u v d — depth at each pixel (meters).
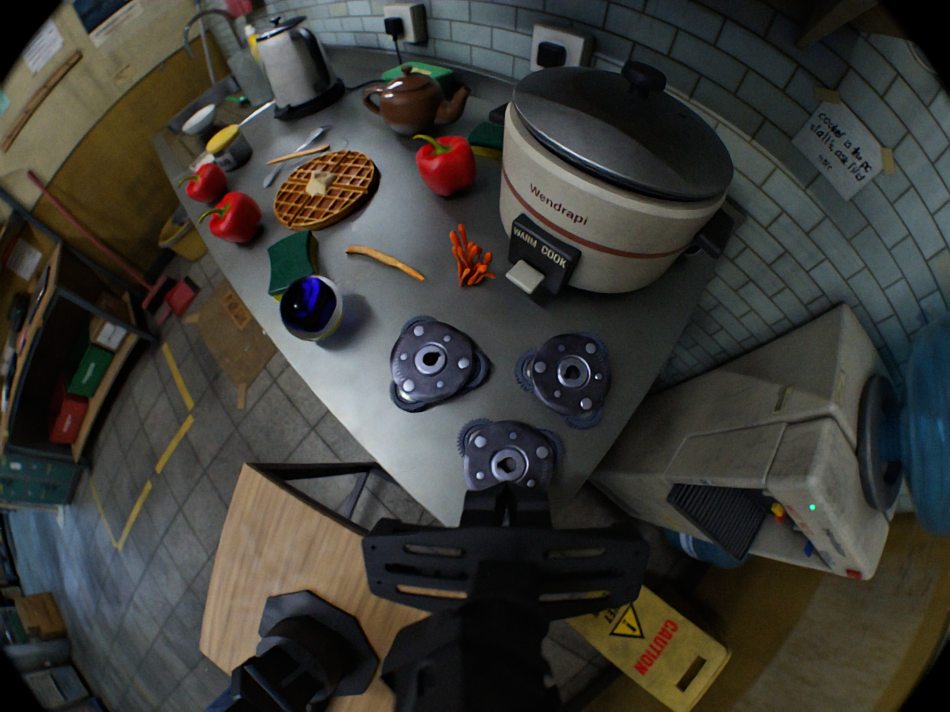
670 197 0.189
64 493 0.914
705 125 0.201
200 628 0.866
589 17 0.247
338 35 0.505
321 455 1.135
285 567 0.379
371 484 1.102
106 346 1.048
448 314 0.355
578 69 0.217
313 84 0.454
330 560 0.385
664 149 0.179
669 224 0.210
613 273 0.287
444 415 0.323
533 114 0.202
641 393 0.324
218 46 0.780
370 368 0.339
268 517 0.402
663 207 0.197
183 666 0.759
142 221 1.146
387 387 0.333
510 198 0.294
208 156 0.503
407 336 0.324
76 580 0.783
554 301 0.357
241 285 0.380
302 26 0.333
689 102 0.270
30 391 0.714
